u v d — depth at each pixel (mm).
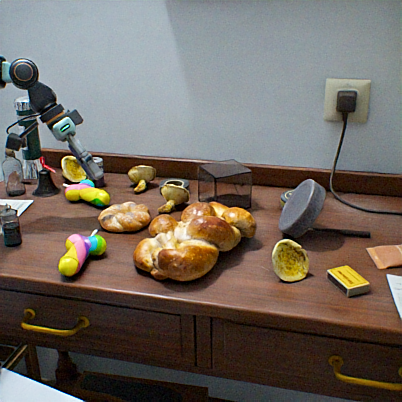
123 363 1510
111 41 1144
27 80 911
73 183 1189
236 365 834
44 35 1178
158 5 1089
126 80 1171
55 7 1146
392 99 1046
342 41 1028
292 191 1070
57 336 908
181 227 864
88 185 1106
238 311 761
